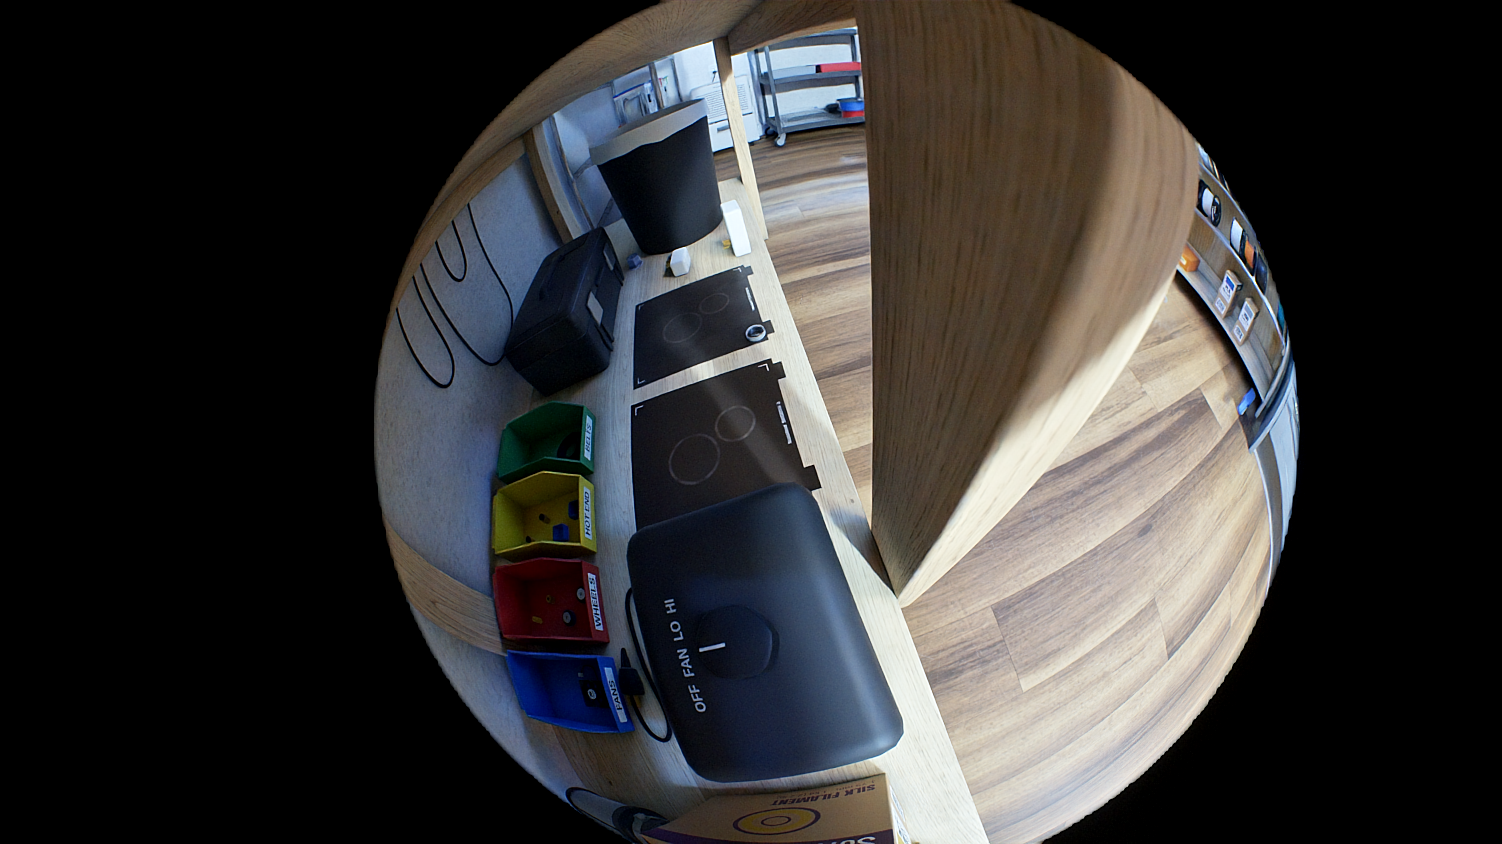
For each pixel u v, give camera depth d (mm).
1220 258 727
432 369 317
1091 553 579
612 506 465
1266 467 505
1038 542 606
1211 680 272
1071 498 639
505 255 561
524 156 529
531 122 348
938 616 564
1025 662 500
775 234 1156
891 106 70
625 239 866
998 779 378
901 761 286
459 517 347
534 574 385
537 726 272
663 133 514
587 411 520
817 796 243
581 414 525
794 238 1131
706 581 185
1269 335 512
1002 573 587
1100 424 713
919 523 191
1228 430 651
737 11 206
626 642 369
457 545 319
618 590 404
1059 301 51
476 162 207
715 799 241
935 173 69
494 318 535
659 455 500
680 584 185
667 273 732
